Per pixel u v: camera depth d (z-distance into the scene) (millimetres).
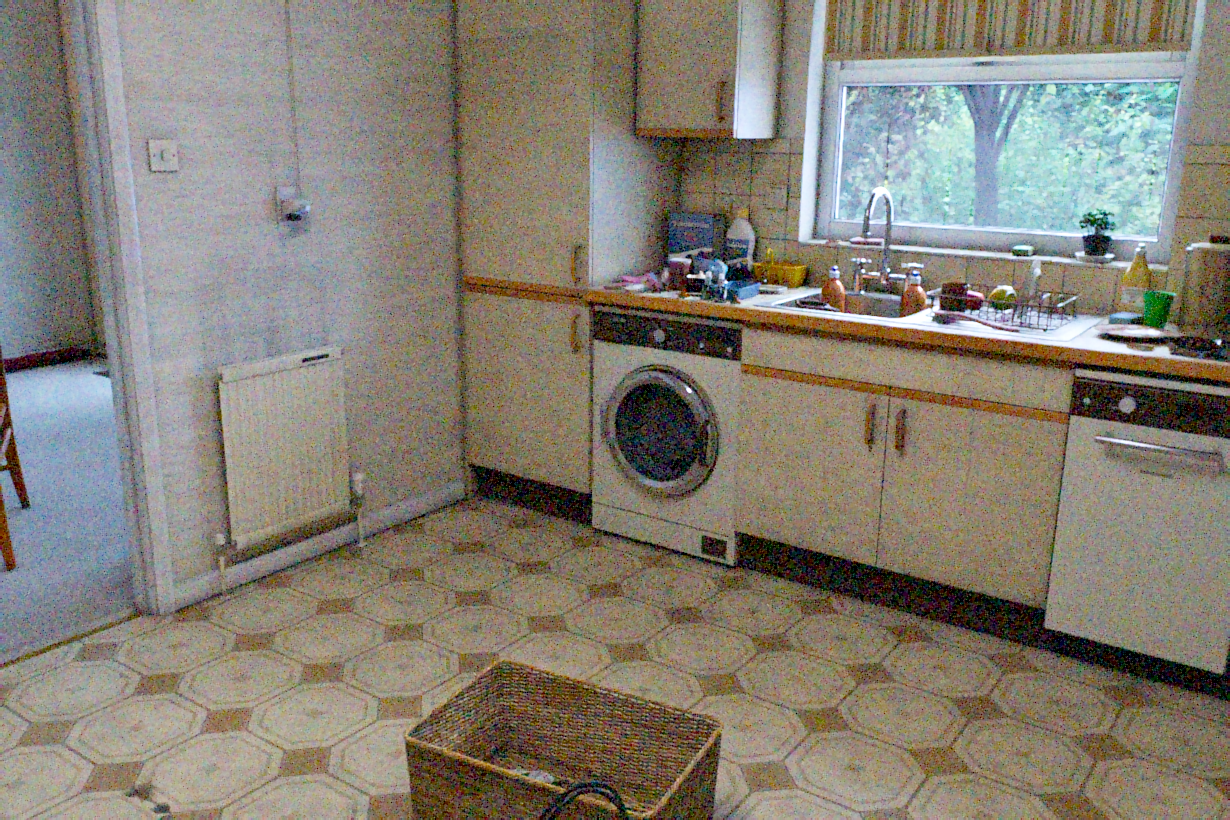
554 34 3578
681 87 3629
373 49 3554
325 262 3532
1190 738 2637
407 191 3777
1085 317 3213
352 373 3703
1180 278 3137
